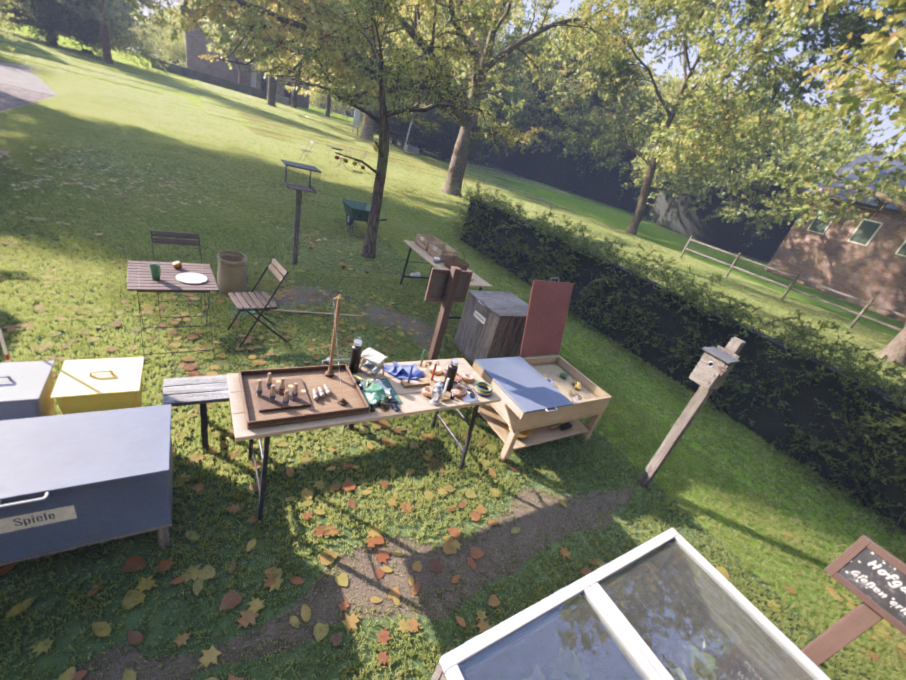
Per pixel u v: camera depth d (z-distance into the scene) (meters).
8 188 5.895
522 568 2.676
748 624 1.983
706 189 38.408
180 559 2.173
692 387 6.035
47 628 1.784
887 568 1.709
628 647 1.641
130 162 9.035
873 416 4.344
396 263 7.720
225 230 6.844
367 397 2.582
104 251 4.979
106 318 3.810
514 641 1.719
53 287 4.062
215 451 2.813
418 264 8.045
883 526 4.216
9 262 4.249
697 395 3.303
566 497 3.374
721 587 2.056
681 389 6.013
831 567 1.861
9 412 2.072
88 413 2.072
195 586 2.061
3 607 1.807
